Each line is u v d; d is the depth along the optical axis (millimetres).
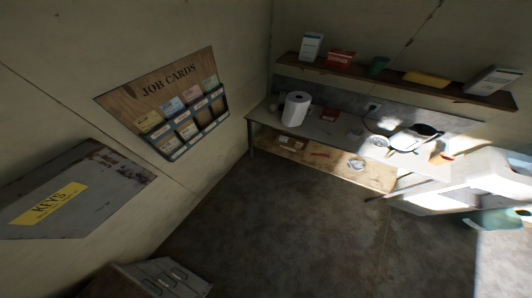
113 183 633
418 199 1421
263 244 1499
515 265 1410
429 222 1622
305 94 1104
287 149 1690
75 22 406
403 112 1184
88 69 470
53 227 534
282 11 1003
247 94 1317
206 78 853
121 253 1038
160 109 724
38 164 487
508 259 1436
